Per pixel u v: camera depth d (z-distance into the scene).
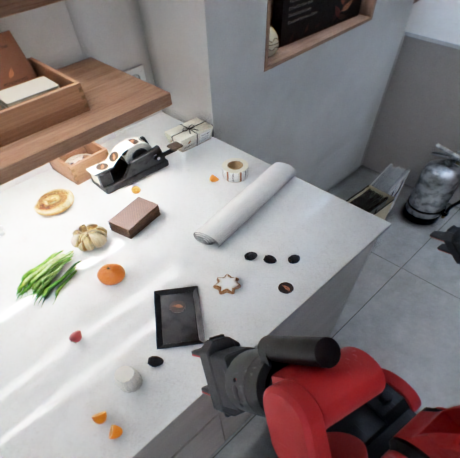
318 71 1.562
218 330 0.873
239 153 1.291
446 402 1.601
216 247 1.030
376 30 1.681
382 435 1.378
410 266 2.051
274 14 1.348
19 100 0.860
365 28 1.611
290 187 1.176
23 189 1.199
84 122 0.918
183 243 1.042
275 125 1.582
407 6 1.741
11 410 0.771
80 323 0.893
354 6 1.549
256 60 1.273
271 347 0.467
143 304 0.922
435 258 2.081
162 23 1.159
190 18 1.073
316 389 0.407
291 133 1.708
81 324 0.891
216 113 1.294
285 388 0.406
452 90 1.929
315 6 1.407
